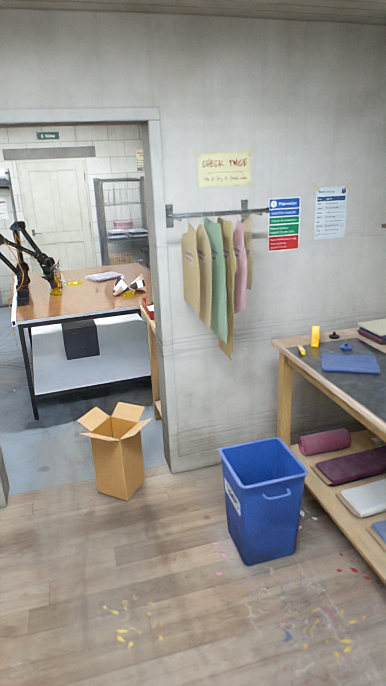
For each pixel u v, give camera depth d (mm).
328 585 2131
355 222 2753
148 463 3087
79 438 3410
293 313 2840
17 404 3954
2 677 1784
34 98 2099
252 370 2893
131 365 4065
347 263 2829
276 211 2592
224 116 2352
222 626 1960
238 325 2764
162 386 2861
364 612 1992
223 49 2247
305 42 2340
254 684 1729
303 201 2620
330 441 2744
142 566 2281
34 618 2027
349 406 2037
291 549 2290
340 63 2423
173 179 2386
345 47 2403
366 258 2855
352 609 2008
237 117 2371
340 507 2329
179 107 2280
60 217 6783
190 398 2837
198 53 2223
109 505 2711
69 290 4221
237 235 2323
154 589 2150
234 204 2517
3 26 1977
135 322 5209
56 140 6437
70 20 2037
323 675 1749
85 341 4234
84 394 4085
